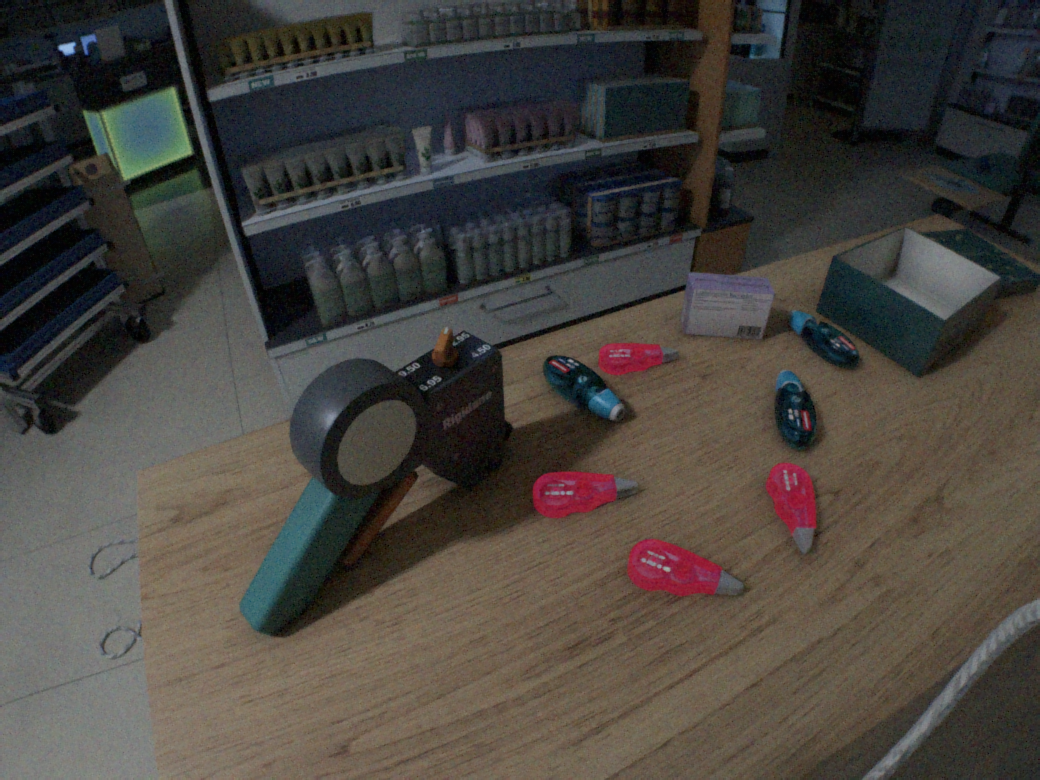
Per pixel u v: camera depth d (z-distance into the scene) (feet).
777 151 12.161
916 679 0.990
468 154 5.516
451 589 1.262
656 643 1.136
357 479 1.127
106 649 3.932
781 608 1.169
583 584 1.257
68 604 4.228
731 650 1.107
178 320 7.702
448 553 1.337
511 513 1.420
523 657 1.131
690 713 1.014
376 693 1.078
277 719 1.030
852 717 0.956
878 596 1.157
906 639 1.065
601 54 6.033
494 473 1.523
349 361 1.119
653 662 1.104
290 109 5.006
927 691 0.609
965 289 1.968
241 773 0.940
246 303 7.925
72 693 3.612
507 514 1.418
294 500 1.474
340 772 0.953
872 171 11.821
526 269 6.032
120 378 6.717
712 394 1.724
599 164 6.956
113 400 6.379
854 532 1.301
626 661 1.111
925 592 1.145
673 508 1.405
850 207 10.015
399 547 1.354
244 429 5.900
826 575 1.219
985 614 1.072
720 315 1.890
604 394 1.634
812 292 2.169
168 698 1.050
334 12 4.628
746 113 6.077
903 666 1.018
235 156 5.029
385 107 5.410
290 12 4.457
